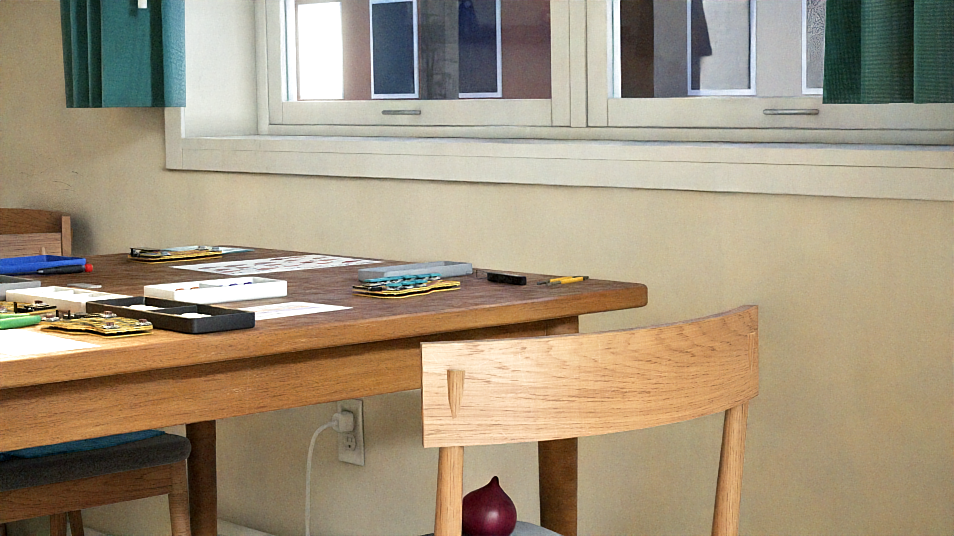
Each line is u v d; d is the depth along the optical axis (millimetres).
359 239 3226
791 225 2513
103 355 1930
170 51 3466
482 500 2290
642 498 2762
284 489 3452
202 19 3622
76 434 1987
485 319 2267
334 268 2750
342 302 2313
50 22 3973
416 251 3112
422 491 3148
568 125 3061
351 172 3215
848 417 2466
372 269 2577
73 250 3972
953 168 2307
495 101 3189
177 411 2067
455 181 3025
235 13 3670
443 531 1848
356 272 2685
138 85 3514
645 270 2722
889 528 2430
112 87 3497
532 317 2317
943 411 2353
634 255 2737
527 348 1837
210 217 3569
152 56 3518
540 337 1850
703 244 2634
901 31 2234
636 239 2731
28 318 2129
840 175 2436
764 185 2532
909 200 2368
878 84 2210
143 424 2040
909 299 2379
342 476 3314
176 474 3051
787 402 2541
